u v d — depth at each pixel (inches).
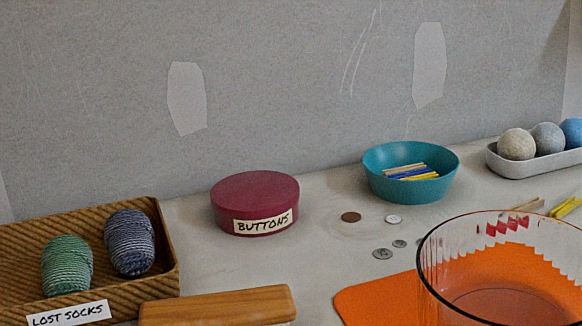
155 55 30.08
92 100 29.85
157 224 28.44
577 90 40.72
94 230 28.24
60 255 22.92
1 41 27.05
